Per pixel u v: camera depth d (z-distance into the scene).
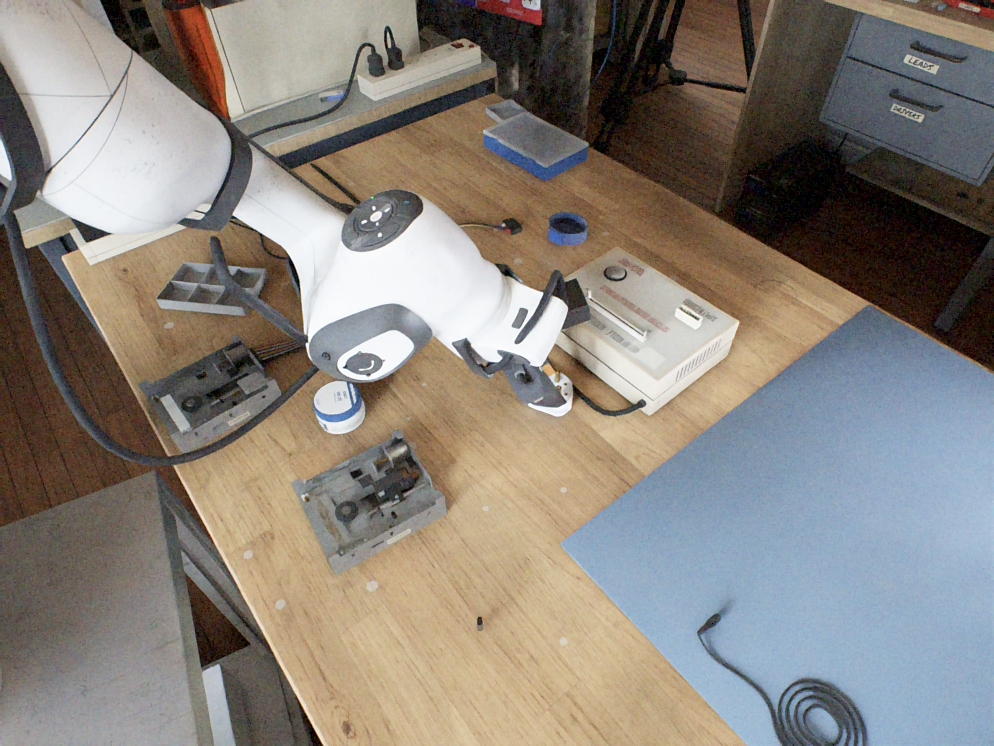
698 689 0.554
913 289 2.027
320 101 1.227
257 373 0.764
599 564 0.632
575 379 0.796
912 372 0.789
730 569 0.625
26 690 0.632
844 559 0.630
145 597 0.692
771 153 2.315
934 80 1.590
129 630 0.669
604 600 0.610
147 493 0.779
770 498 0.677
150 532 0.744
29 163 0.353
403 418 0.761
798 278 0.914
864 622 0.589
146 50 2.941
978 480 0.686
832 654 0.571
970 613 0.592
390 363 0.565
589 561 0.634
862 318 0.854
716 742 0.529
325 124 1.168
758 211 2.183
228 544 0.657
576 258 0.955
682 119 2.793
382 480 0.666
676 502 0.676
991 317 1.936
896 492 0.678
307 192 0.570
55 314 2.036
